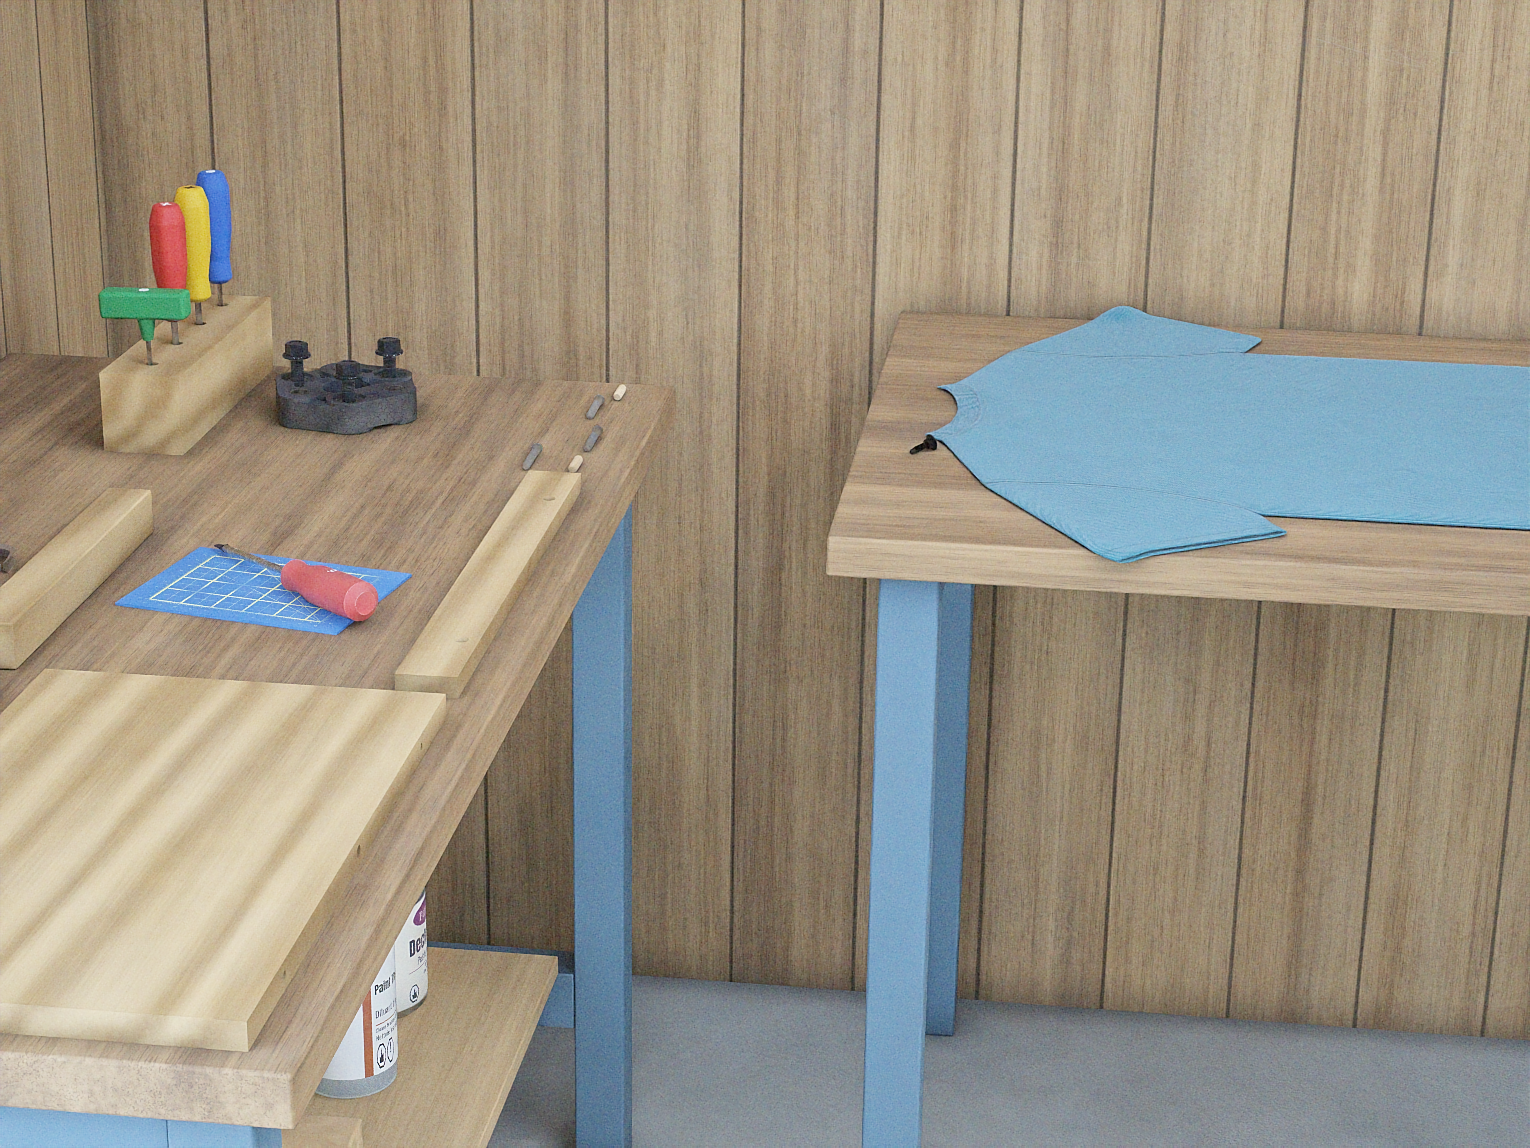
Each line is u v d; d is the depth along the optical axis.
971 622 3.041
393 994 2.583
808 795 3.219
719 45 2.950
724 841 3.251
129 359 2.529
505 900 3.310
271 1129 1.611
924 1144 2.986
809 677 3.171
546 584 2.217
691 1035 3.191
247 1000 1.554
